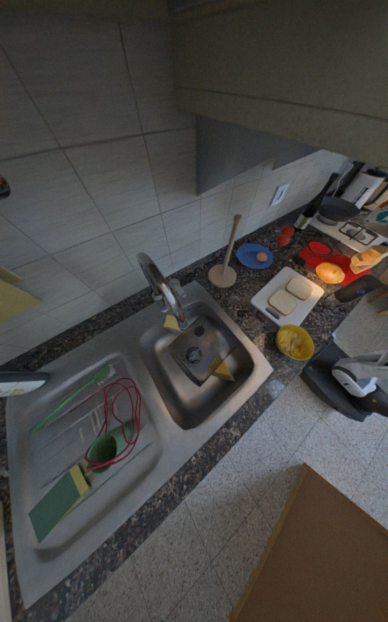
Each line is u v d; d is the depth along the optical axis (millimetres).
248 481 918
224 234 637
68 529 299
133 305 578
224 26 146
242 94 166
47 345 464
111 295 498
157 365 581
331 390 1040
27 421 393
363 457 971
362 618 424
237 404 411
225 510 855
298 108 136
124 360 477
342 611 461
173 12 153
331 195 1071
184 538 799
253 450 996
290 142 187
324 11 98
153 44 193
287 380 446
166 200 371
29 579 259
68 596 252
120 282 480
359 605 446
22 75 157
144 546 782
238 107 176
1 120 169
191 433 378
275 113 152
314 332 525
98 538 288
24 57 150
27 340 423
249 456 980
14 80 156
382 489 891
